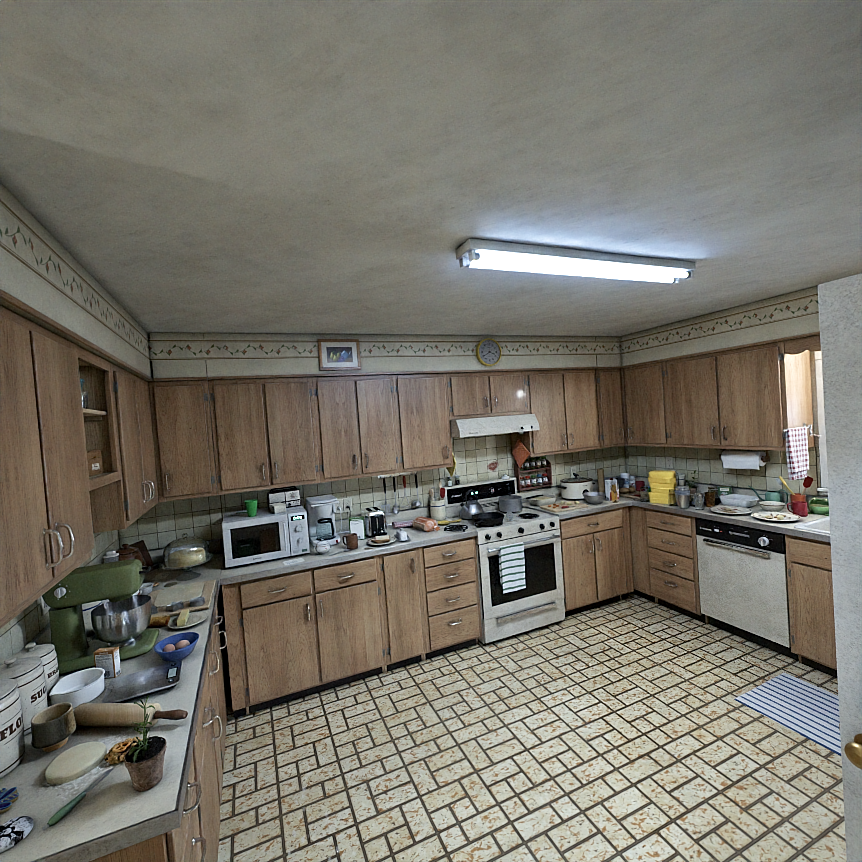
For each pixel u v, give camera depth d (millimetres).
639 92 935
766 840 1728
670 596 3599
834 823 1776
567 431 3984
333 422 3156
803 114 1050
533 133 1047
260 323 2692
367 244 1624
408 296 2342
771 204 1534
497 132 1033
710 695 2597
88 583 1688
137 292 1965
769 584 2904
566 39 788
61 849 924
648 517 3738
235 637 2642
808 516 2986
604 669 2930
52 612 1656
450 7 710
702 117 1033
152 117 904
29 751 1230
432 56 803
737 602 3108
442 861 1739
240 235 1474
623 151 1148
